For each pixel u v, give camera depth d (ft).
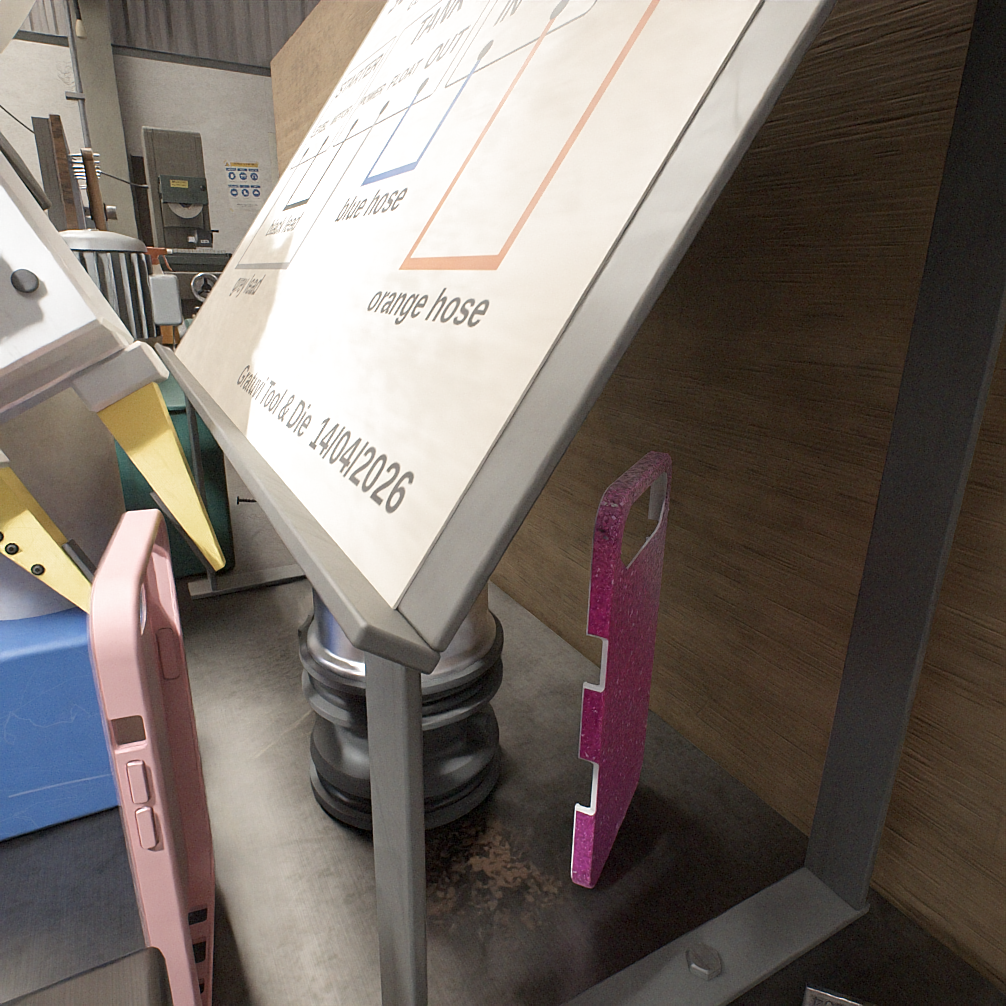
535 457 0.348
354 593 0.363
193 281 11.233
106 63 14.682
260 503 0.507
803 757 0.998
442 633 0.342
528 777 1.059
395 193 0.764
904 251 0.775
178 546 1.691
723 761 1.146
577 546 1.444
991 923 0.793
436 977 0.755
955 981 0.761
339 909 0.834
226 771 1.060
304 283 0.895
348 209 0.900
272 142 17.670
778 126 0.893
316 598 0.920
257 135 17.441
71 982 0.477
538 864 0.903
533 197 0.488
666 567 1.205
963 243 0.626
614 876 0.887
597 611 0.719
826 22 0.818
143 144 12.696
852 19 0.790
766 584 1.014
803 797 1.008
